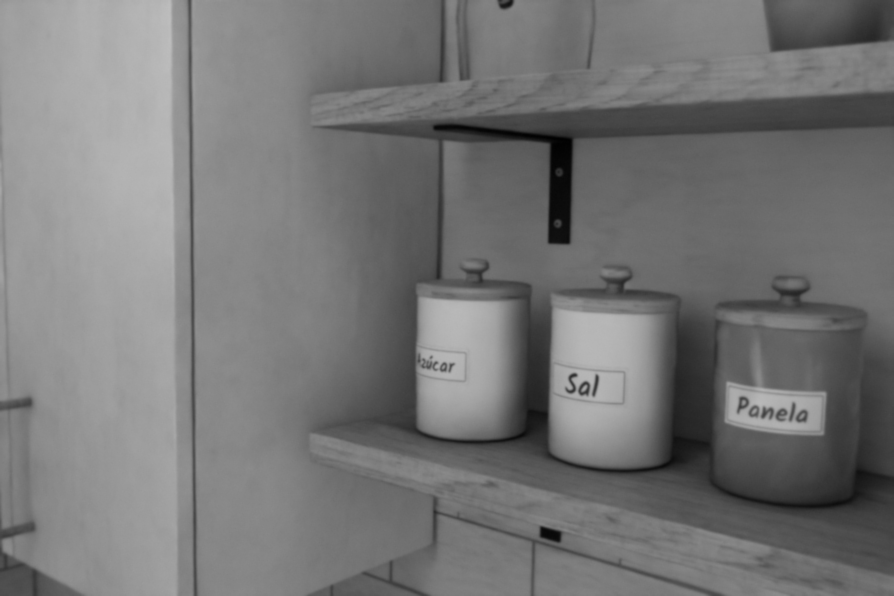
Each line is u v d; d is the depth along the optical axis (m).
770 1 0.640
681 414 0.849
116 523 0.840
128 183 0.792
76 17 0.828
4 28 0.915
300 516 0.884
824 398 0.642
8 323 0.949
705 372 0.831
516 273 0.956
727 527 0.608
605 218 0.886
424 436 0.834
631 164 0.865
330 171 0.880
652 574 0.881
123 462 0.826
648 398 0.729
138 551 0.819
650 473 0.729
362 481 0.946
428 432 0.829
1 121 0.931
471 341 0.803
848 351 0.645
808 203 0.764
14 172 0.920
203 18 0.760
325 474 0.905
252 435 0.832
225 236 0.793
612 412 0.726
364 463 0.799
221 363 0.800
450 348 0.808
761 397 0.652
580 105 0.640
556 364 0.756
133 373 0.806
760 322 0.648
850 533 0.600
